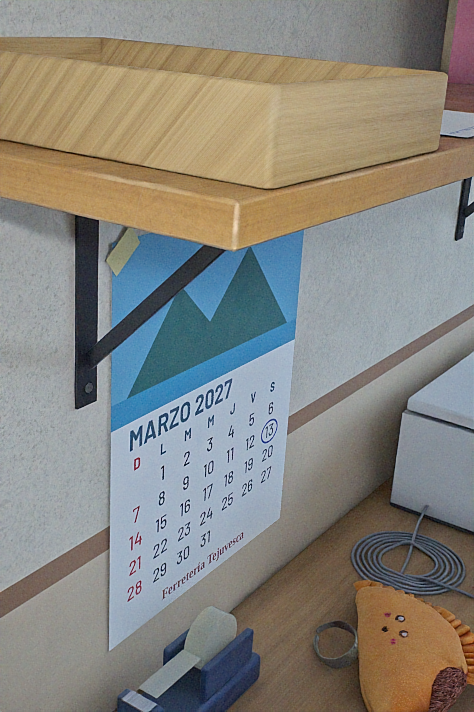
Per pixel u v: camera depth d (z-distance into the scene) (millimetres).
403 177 466
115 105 400
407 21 991
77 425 701
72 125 416
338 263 998
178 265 755
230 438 896
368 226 1037
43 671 742
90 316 676
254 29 764
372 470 1233
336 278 1003
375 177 439
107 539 770
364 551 1086
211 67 562
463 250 1315
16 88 429
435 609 950
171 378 787
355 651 888
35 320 636
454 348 1389
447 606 1002
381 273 1099
